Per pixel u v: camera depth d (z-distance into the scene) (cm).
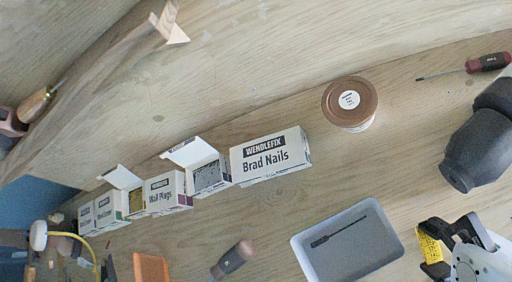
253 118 41.0
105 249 26.9
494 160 13.6
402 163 38.0
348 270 31.3
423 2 34.8
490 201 35.5
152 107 27.7
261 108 41.8
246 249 29.3
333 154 38.5
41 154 14.7
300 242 32.6
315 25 31.1
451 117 41.2
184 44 22.6
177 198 30.4
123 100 22.8
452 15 39.9
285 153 35.2
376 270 30.1
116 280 24.1
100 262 25.2
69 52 11.5
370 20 34.4
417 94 42.9
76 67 12.2
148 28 12.1
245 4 23.4
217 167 35.7
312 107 41.9
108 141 26.1
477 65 42.8
